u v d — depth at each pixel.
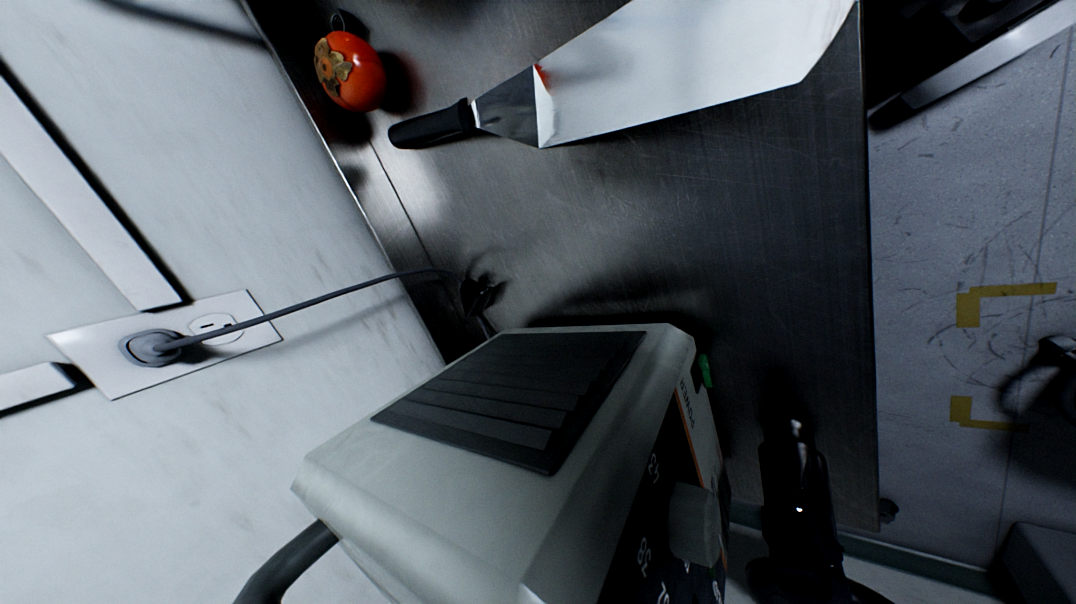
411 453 0.187
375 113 0.373
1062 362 0.746
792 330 0.256
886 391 0.955
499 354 0.292
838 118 0.189
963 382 0.854
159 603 0.242
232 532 0.278
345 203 0.386
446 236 0.411
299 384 0.329
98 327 0.233
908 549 1.150
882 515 1.069
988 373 0.820
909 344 0.874
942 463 0.969
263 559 0.291
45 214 0.223
